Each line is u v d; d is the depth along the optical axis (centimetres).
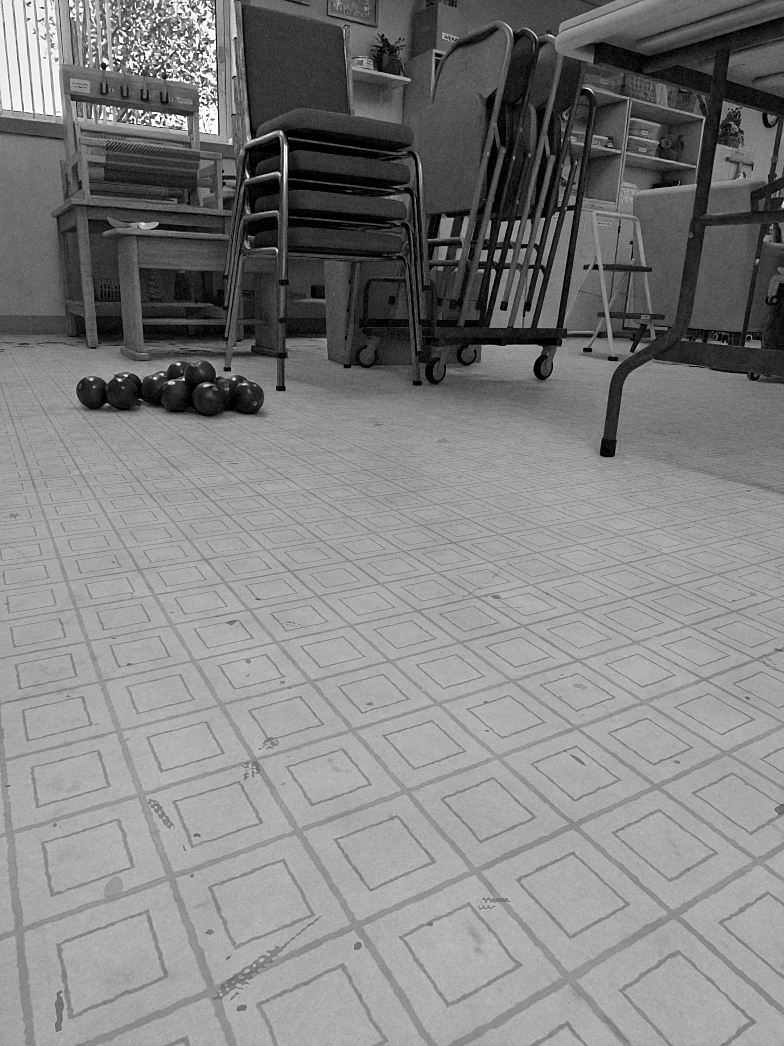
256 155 221.8
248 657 59.0
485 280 237.0
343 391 210.8
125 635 61.8
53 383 206.4
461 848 39.6
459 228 274.9
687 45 111.5
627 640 64.5
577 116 513.3
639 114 533.1
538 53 222.0
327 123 188.4
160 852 38.4
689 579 79.1
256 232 231.7
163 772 44.7
